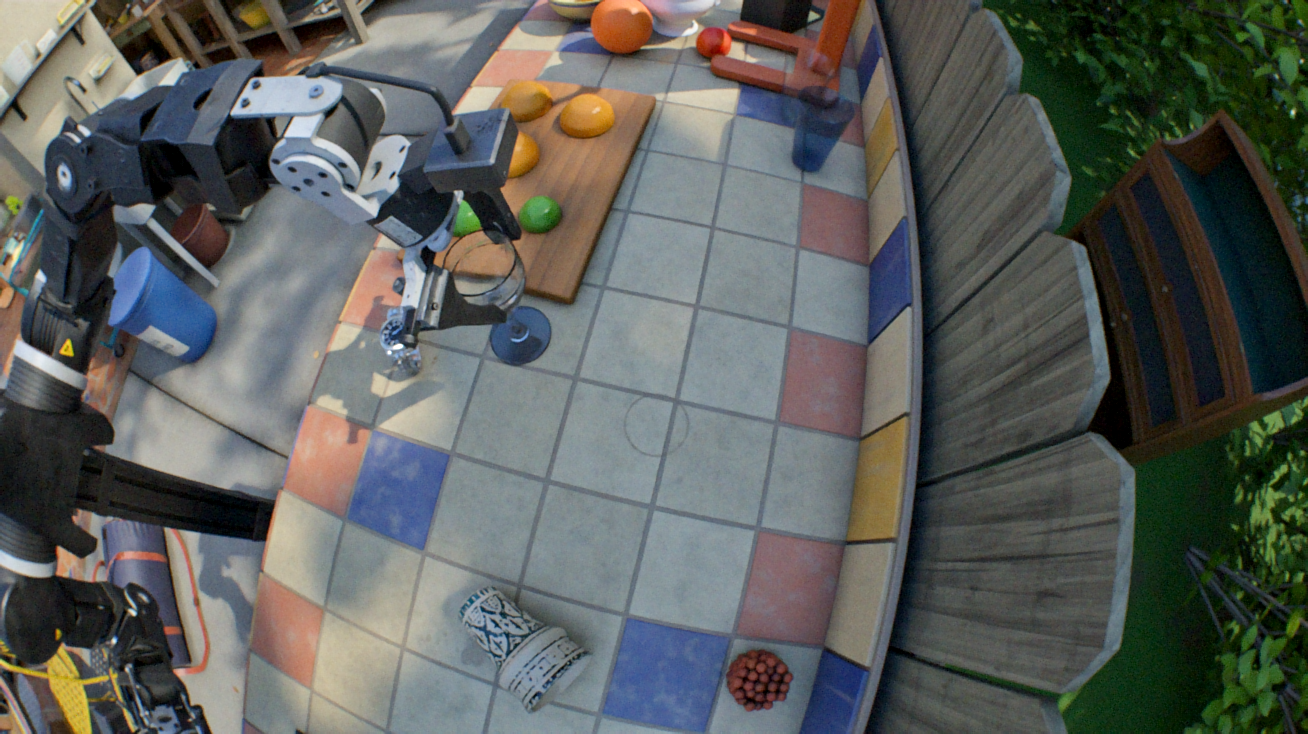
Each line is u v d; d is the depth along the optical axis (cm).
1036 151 25.3
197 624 111.6
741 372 49.9
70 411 23.0
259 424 139.6
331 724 36.0
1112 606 13.1
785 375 49.8
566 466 46.7
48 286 18.5
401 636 40.4
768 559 43.3
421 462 46.8
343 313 53.1
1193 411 66.9
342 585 41.9
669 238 55.5
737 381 49.6
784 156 60.4
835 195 58.1
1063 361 21.8
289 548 43.0
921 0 46.2
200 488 43.0
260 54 234.3
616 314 52.3
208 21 195.8
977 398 31.4
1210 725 42.2
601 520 44.9
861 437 46.9
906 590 34.2
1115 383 124.2
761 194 57.9
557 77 66.7
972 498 29.0
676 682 39.3
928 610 29.8
